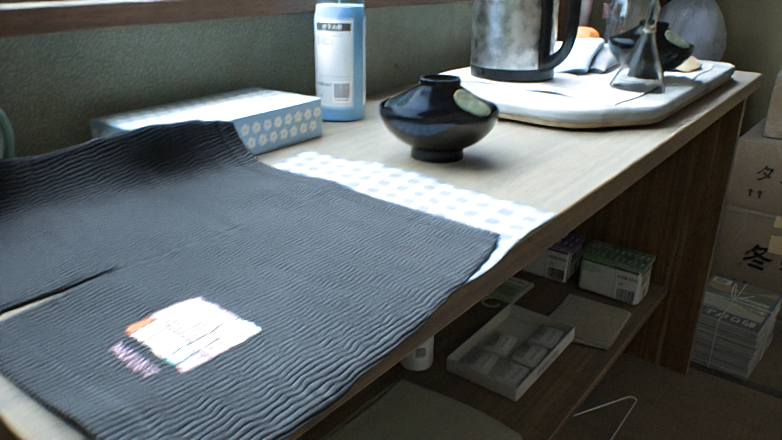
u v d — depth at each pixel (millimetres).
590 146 777
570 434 1396
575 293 1527
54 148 677
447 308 440
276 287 424
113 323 376
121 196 574
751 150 1795
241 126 689
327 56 831
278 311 395
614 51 1017
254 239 495
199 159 637
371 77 1069
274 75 899
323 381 336
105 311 387
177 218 530
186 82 788
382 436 1053
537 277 1601
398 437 1052
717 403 1501
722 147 1405
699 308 1535
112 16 642
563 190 627
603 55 1114
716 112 1032
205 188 599
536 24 947
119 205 554
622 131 849
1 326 373
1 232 499
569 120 828
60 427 301
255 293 415
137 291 407
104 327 373
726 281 1774
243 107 729
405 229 519
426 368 1232
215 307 395
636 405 1491
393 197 598
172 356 350
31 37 632
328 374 340
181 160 623
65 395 316
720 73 1128
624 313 1424
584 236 1663
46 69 651
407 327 385
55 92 664
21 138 648
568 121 830
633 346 1666
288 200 573
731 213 1853
